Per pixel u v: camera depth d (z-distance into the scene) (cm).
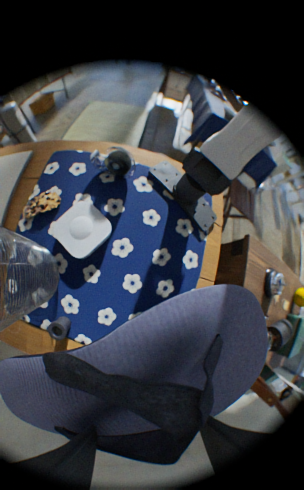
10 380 8.1
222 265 31.9
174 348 7.1
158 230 26.8
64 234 23.0
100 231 23.5
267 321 24.7
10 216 24.1
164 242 27.0
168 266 27.3
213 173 13.5
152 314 7.7
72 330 26.7
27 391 7.7
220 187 14.1
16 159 21.6
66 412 6.9
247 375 5.5
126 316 27.3
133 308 27.3
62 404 7.1
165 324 7.4
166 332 7.3
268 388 11.1
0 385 8.1
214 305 7.1
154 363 7.1
